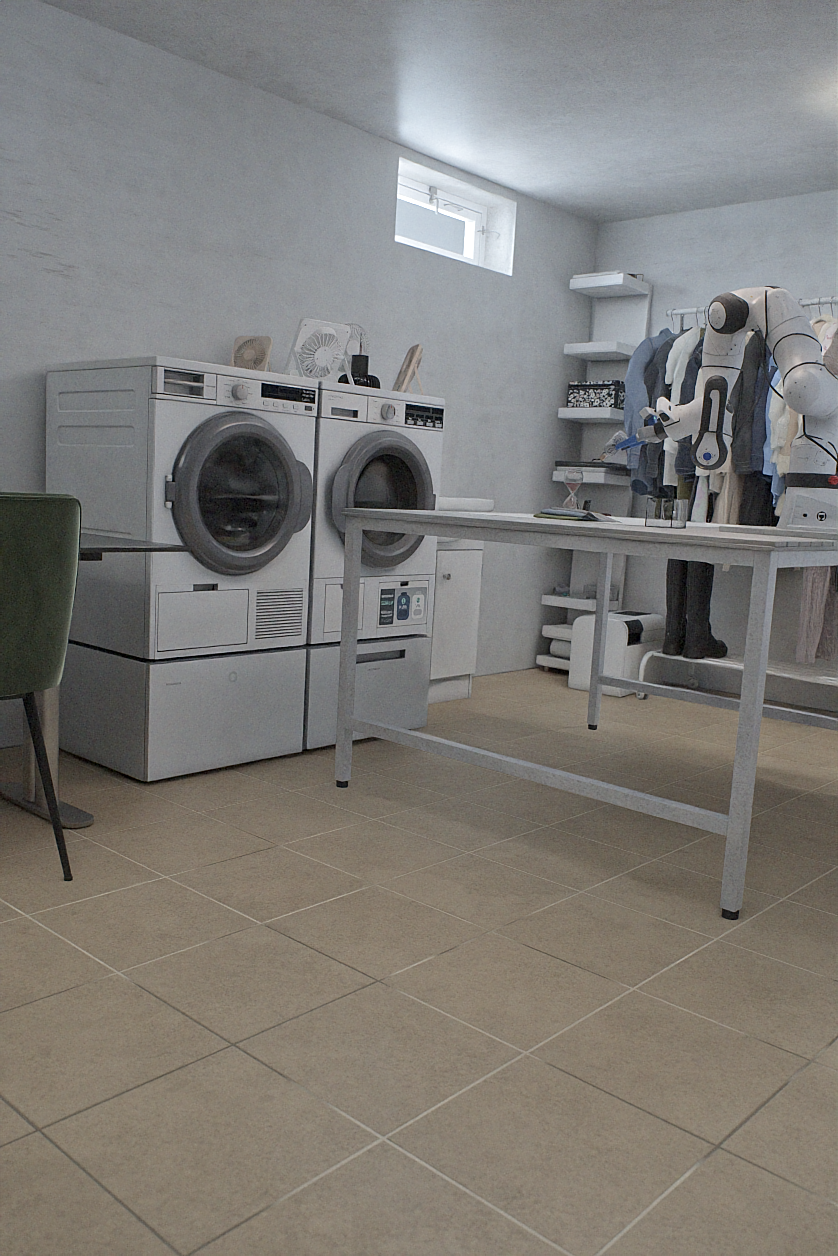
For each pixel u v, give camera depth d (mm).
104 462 3076
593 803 3123
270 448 3170
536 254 5037
